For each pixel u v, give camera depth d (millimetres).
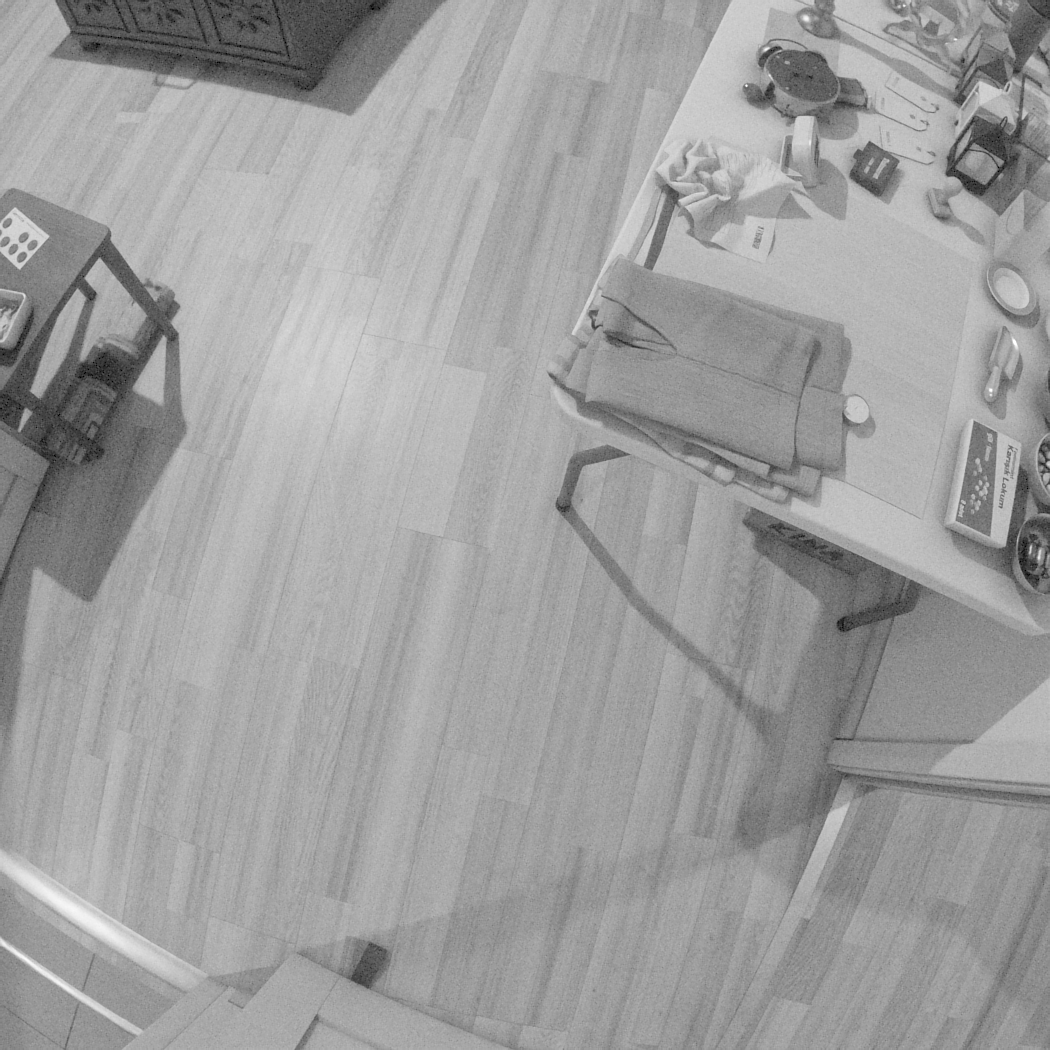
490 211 1808
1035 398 943
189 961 1404
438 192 1818
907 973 1434
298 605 1588
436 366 1713
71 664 1539
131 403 1676
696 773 1536
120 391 1682
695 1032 1405
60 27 1983
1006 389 943
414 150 1847
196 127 1861
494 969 1432
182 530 1614
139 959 1392
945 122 1053
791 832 1511
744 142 1014
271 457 1656
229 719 1530
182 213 1794
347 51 1931
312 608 1588
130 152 1842
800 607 1618
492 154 1849
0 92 1914
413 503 1643
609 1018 1412
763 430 889
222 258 1765
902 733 1289
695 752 1546
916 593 1214
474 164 1840
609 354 890
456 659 1575
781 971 1439
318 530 1624
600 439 937
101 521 1612
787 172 1004
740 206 979
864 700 1503
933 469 911
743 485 895
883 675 1479
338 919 1445
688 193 961
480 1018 1405
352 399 1690
